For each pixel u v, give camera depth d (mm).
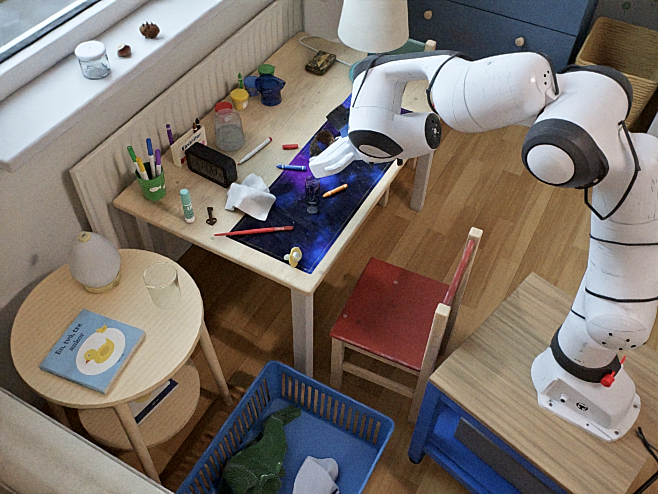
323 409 1701
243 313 1973
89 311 1347
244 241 1476
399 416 1761
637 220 936
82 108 1267
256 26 1879
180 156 1616
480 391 1337
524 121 976
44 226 1506
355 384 1822
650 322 1019
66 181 1513
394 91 1181
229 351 1884
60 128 1236
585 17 2433
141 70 1379
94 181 1508
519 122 983
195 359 1864
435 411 1435
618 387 1252
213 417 1748
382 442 1647
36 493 1026
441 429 1580
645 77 2567
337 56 1976
